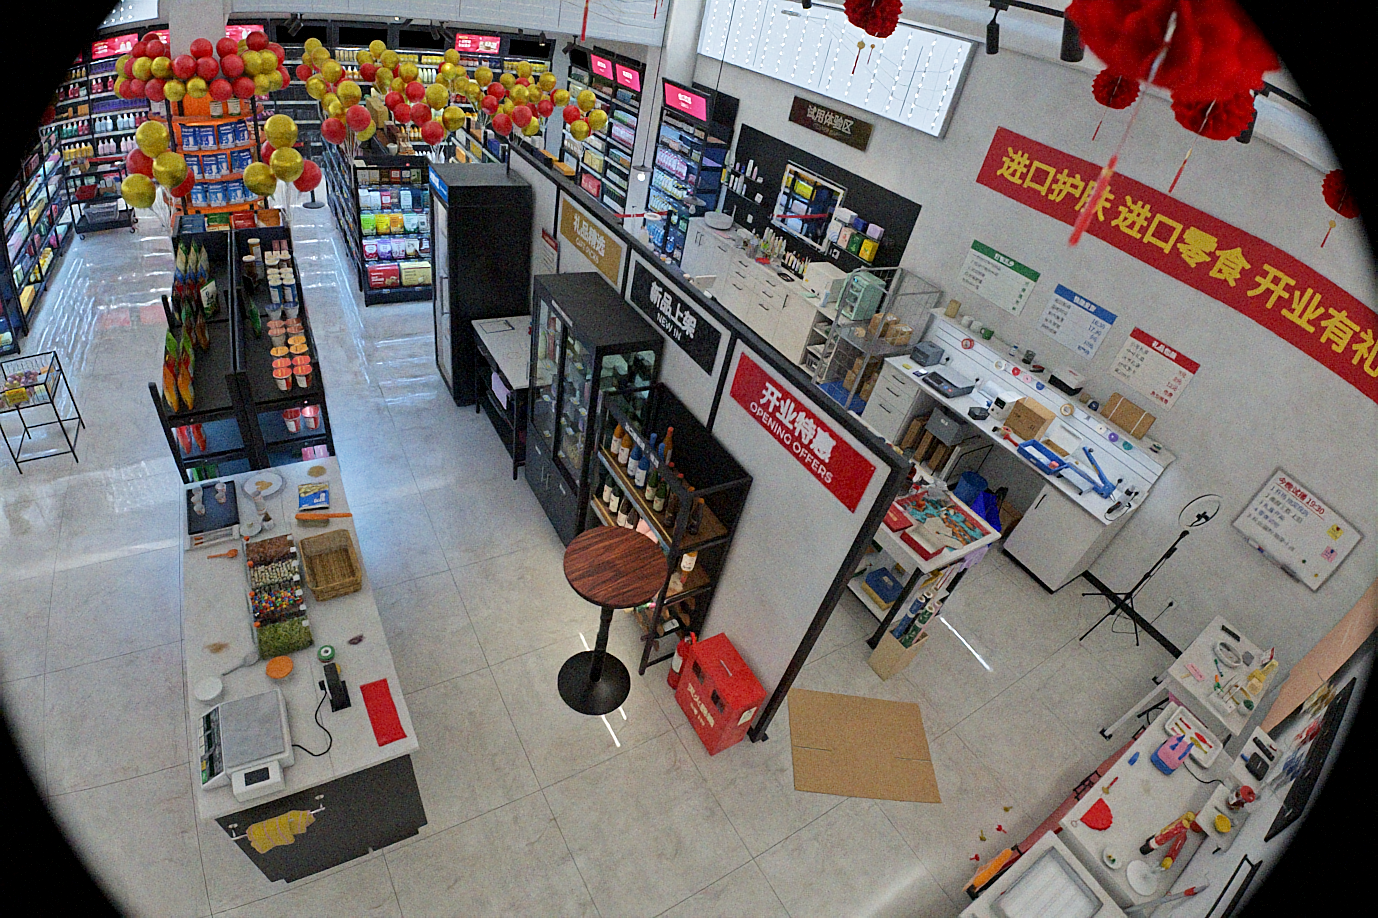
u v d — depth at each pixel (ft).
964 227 18.196
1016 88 15.832
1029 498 18.201
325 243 25.092
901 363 19.237
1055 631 15.263
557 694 11.641
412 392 18.142
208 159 19.590
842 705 12.547
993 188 17.096
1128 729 13.167
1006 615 15.420
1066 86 14.717
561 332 11.862
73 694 9.406
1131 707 13.685
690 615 12.544
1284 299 11.758
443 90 18.337
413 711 10.818
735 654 10.940
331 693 7.554
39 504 12.250
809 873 9.858
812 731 11.963
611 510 12.291
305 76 24.199
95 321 18.012
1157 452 14.403
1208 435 13.754
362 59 25.215
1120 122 13.866
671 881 9.426
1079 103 14.566
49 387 12.533
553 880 9.124
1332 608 11.767
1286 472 12.374
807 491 8.945
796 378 8.634
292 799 6.978
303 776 7.013
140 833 8.105
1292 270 11.476
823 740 11.851
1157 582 15.378
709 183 27.854
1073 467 15.983
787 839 10.260
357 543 9.941
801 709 12.308
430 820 9.448
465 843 9.291
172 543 12.401
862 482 7.990
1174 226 13.409
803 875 9.818
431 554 13.657
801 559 9.365
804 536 9.200
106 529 12.248
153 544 12.265
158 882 7.650
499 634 12.416
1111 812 8.722
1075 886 7.878
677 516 10.158
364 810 7.968
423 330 20.973
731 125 25.800
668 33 25.882
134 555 11.941
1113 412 15.147
